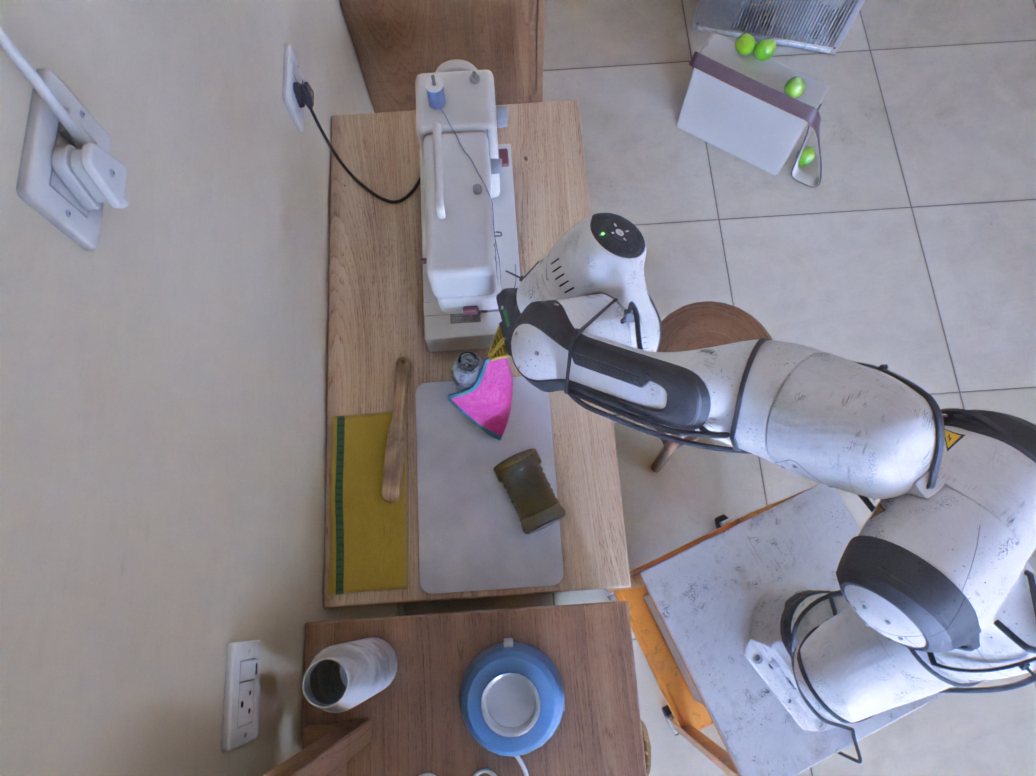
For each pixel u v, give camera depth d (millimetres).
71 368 535
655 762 1741
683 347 1585
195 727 692
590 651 1023
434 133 1045
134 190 644
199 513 731
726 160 2245
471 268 1013
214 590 754
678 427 653
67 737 502
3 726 442
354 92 1684
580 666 1017
